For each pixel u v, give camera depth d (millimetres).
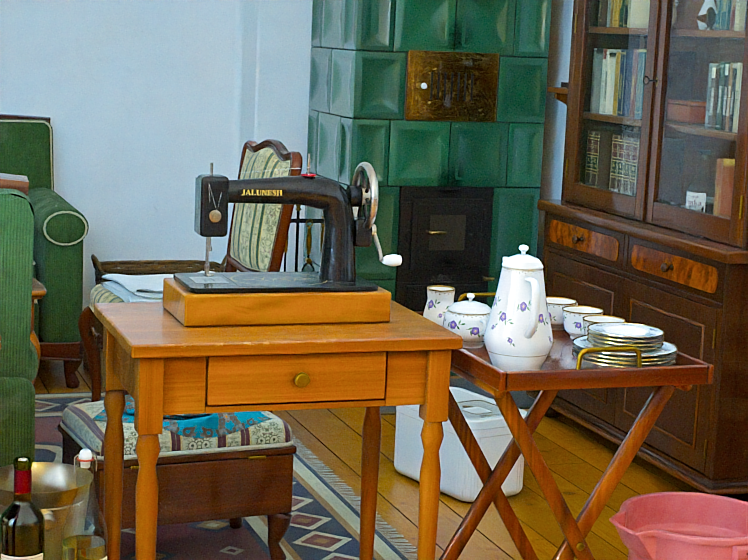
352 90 5552
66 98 6025
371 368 2787
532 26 5733
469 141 5724
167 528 3901
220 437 3545
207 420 3525
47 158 5859
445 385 2831
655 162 4589
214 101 6216
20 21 5923
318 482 4351
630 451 2955
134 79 6098
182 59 6147
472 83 5667
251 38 6063
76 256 5273
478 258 5783
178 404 2686
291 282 2900
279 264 4510
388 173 5633
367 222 2926
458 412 3268
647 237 4489
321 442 4806
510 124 5757
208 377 2693
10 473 2894
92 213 6131
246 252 4662
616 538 4003
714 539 3058
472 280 5805
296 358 2738
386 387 2809
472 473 4218
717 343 4186
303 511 4084
